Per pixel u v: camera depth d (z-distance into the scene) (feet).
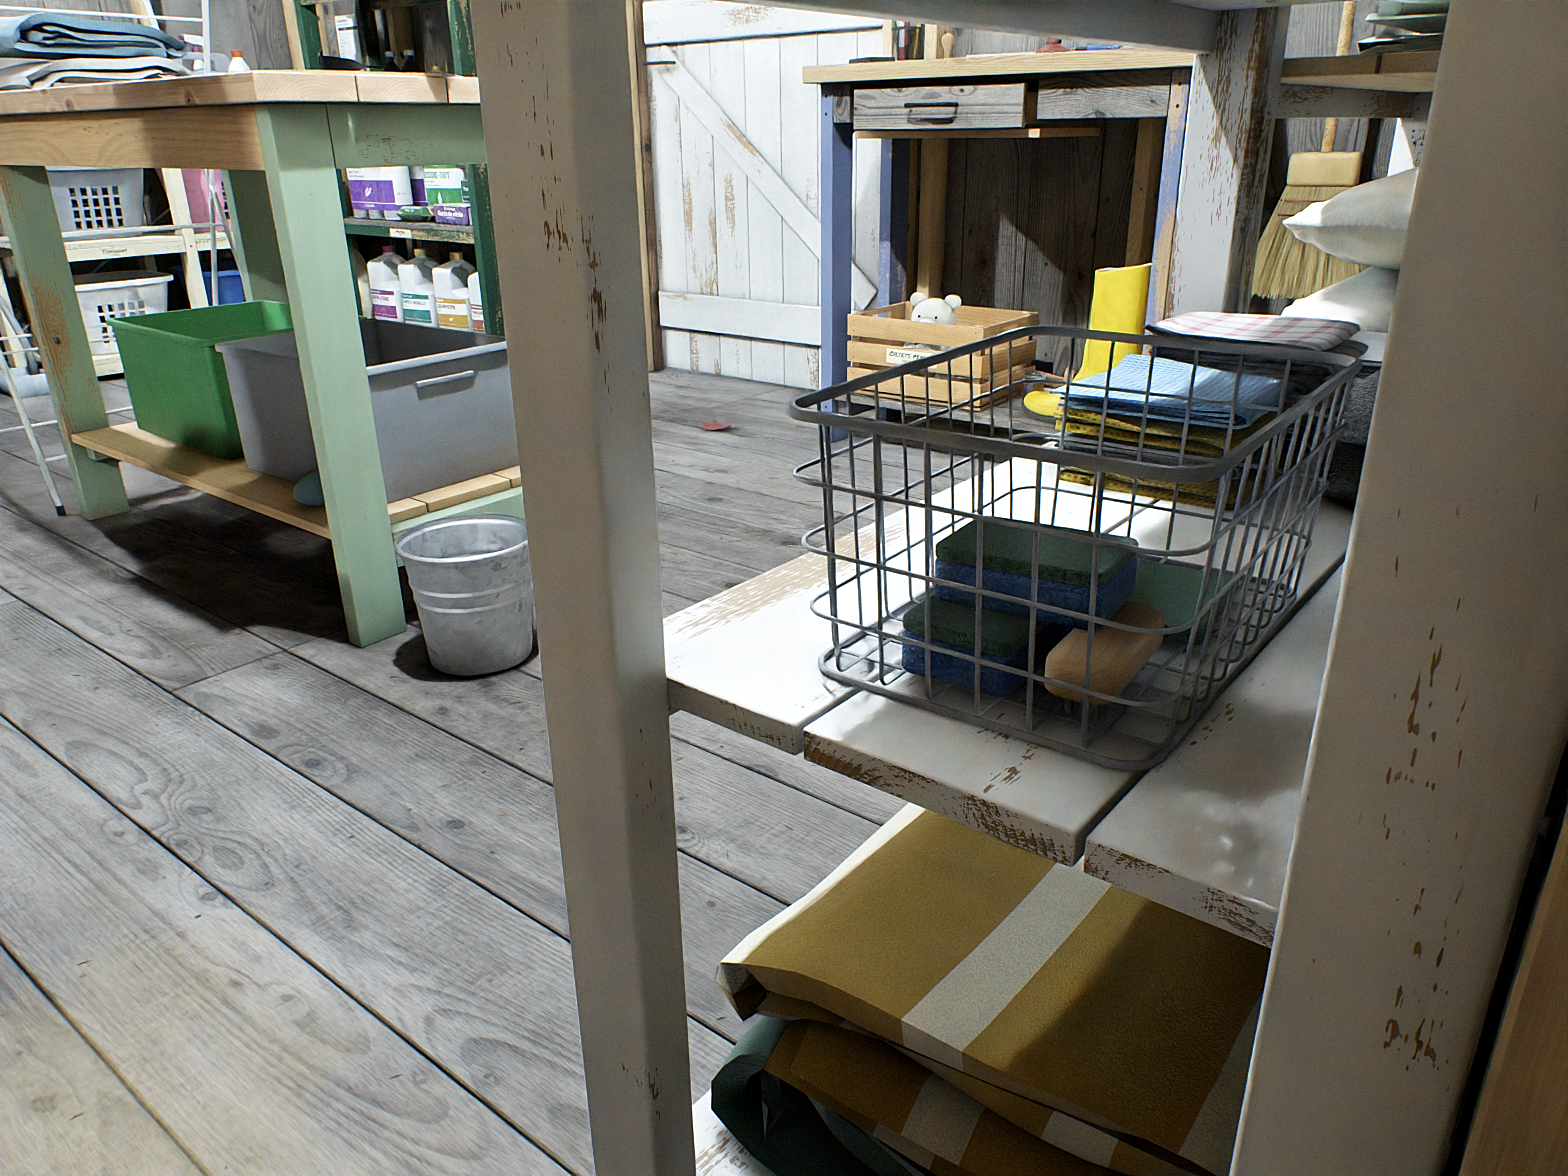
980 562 1.708
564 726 2.047
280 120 5.171
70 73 6.906
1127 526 2.738
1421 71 3.558
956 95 8.226
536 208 1.673
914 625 1.934
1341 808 1.173
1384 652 1.098
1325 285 7.959
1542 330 0.939
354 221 14.107
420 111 5.707
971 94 8.151
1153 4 3.231
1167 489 2.941
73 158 6.567
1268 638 2.174
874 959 2.278
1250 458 1.615
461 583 5.563
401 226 13.518
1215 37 3.643
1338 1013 1.247
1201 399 2.366
